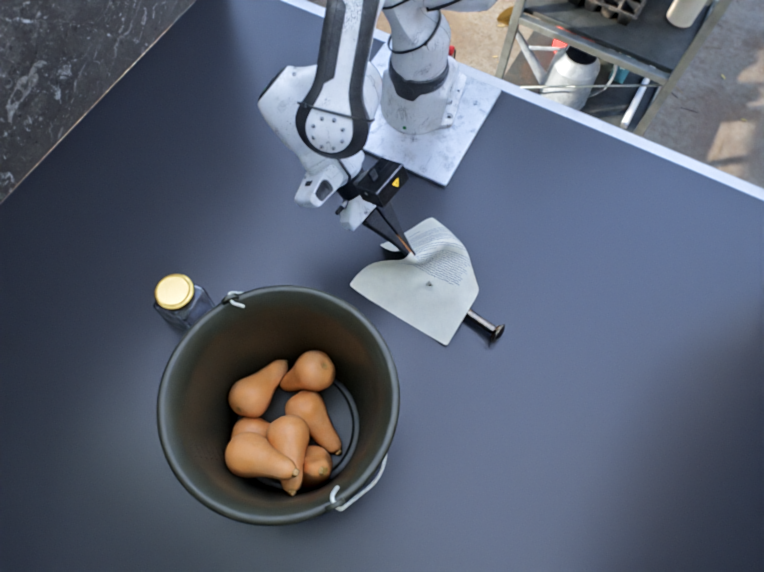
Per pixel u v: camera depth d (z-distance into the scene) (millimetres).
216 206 1139
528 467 946
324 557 882
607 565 887
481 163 1200
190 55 1306
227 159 1187
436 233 1065
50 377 987
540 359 1024
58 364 997
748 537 908
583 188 1180
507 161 1204
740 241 1138
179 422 750
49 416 959
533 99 1281
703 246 1131
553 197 1169
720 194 1184
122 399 975
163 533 889
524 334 1044
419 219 1139
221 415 901
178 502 909
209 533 891
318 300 812
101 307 1044
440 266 1080
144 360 1005
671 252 1123
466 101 1254
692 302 1079
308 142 745
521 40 2129
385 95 1196
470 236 1126
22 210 1125
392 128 1217
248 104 1250
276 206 1143
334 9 652
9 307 1039
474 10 941
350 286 1074
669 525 913
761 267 1114
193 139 1207
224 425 910
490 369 1014
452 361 1019
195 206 1138
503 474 940
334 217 1136
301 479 831
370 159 1196
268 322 856
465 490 928
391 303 1061
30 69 1056
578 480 939
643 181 1192
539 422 977
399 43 1030
